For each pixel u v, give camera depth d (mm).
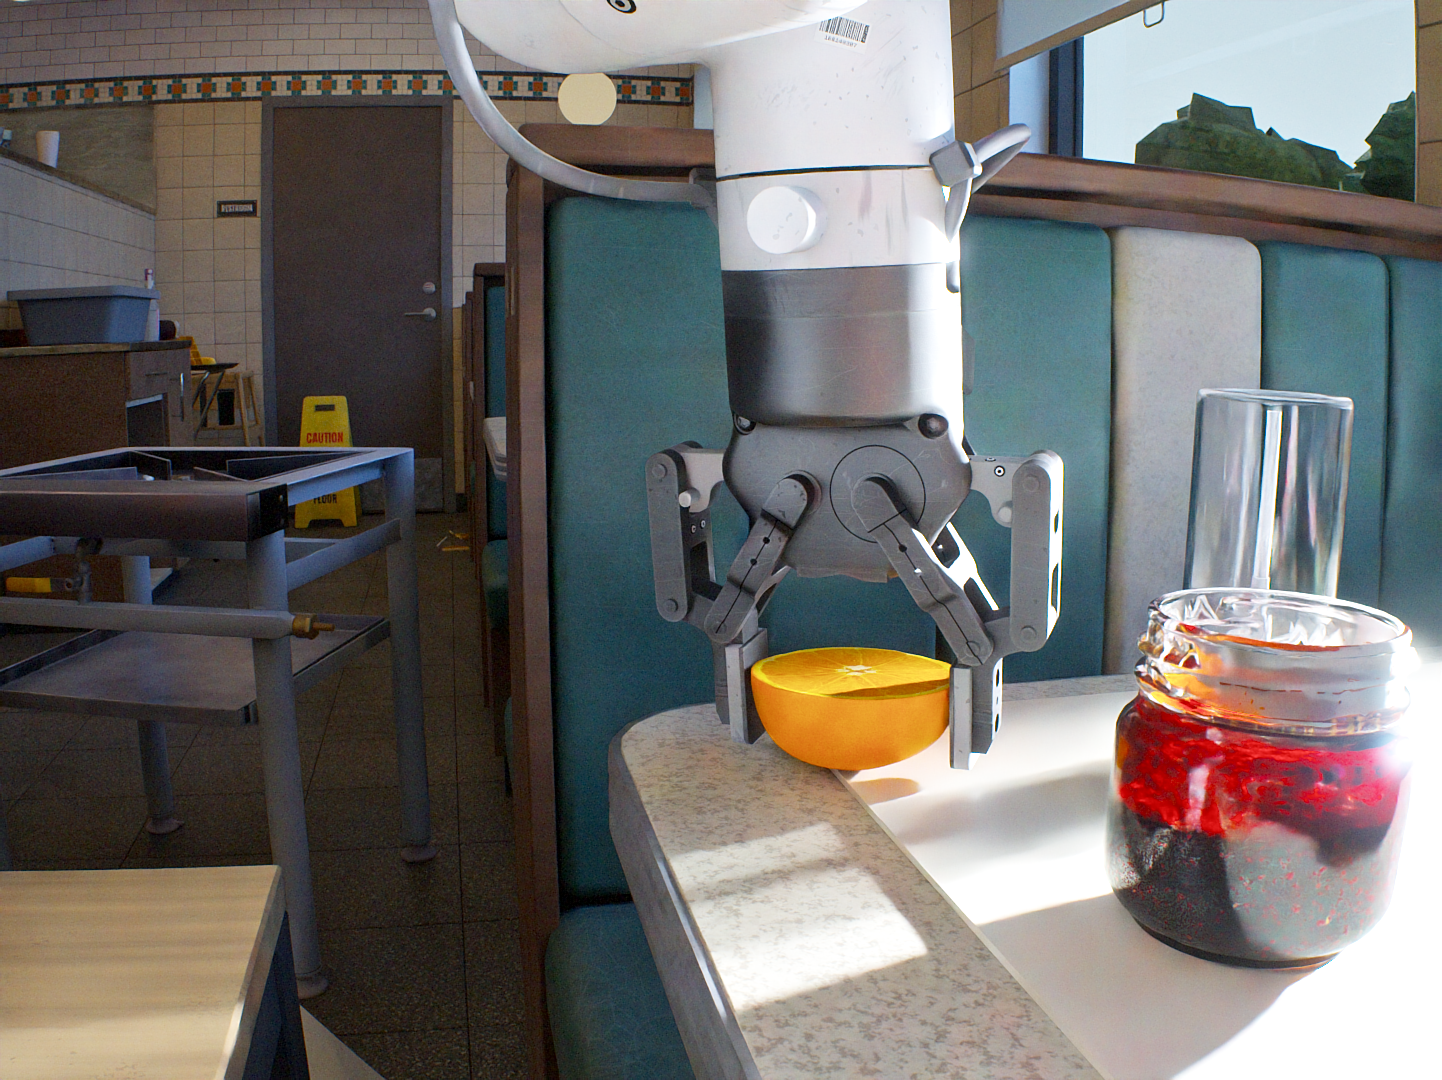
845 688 388
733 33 275
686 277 871
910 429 366
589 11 280
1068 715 464
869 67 322
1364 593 1056
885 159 330
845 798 388
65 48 5120
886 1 318
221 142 5404
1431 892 302
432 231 5747
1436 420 1055
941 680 399
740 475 394
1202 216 1020
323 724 2736
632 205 861
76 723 2662
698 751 431
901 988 271
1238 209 968
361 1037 1485
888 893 320
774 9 255
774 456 387
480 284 2474
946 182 336
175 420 4007
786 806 381
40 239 3762
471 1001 1591
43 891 343
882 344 343
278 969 354
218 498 1375
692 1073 702
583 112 4887
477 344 2487
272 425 5719
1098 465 970
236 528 1379
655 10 269
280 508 1462
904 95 327
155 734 2052
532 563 864
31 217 3657
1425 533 1067
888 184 331
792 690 384
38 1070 252
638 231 859
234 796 2279
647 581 893
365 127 5570
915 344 347
